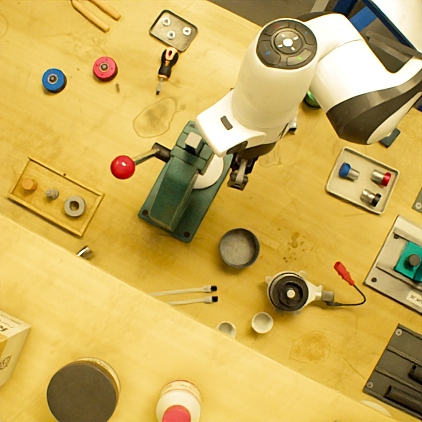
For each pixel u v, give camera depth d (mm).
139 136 1293
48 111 1299
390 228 1276
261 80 722
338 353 1268
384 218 1277
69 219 1277
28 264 736
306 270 1276
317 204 1281
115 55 1301
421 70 724
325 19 759
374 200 1247
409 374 1250
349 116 740
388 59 1866
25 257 736
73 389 671
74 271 735
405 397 1234
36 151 1296
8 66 1305
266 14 2209
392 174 1278
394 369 1262
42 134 1298
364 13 1974
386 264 1260
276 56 699
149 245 1284
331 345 1269
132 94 1297
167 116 1294
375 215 1278
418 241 1252
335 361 1268
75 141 1296
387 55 1866
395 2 1387
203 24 1300
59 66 1303
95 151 1294
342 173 1252
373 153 1283
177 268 1281
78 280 734
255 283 1277
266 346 1272
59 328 732
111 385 671
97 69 1273
